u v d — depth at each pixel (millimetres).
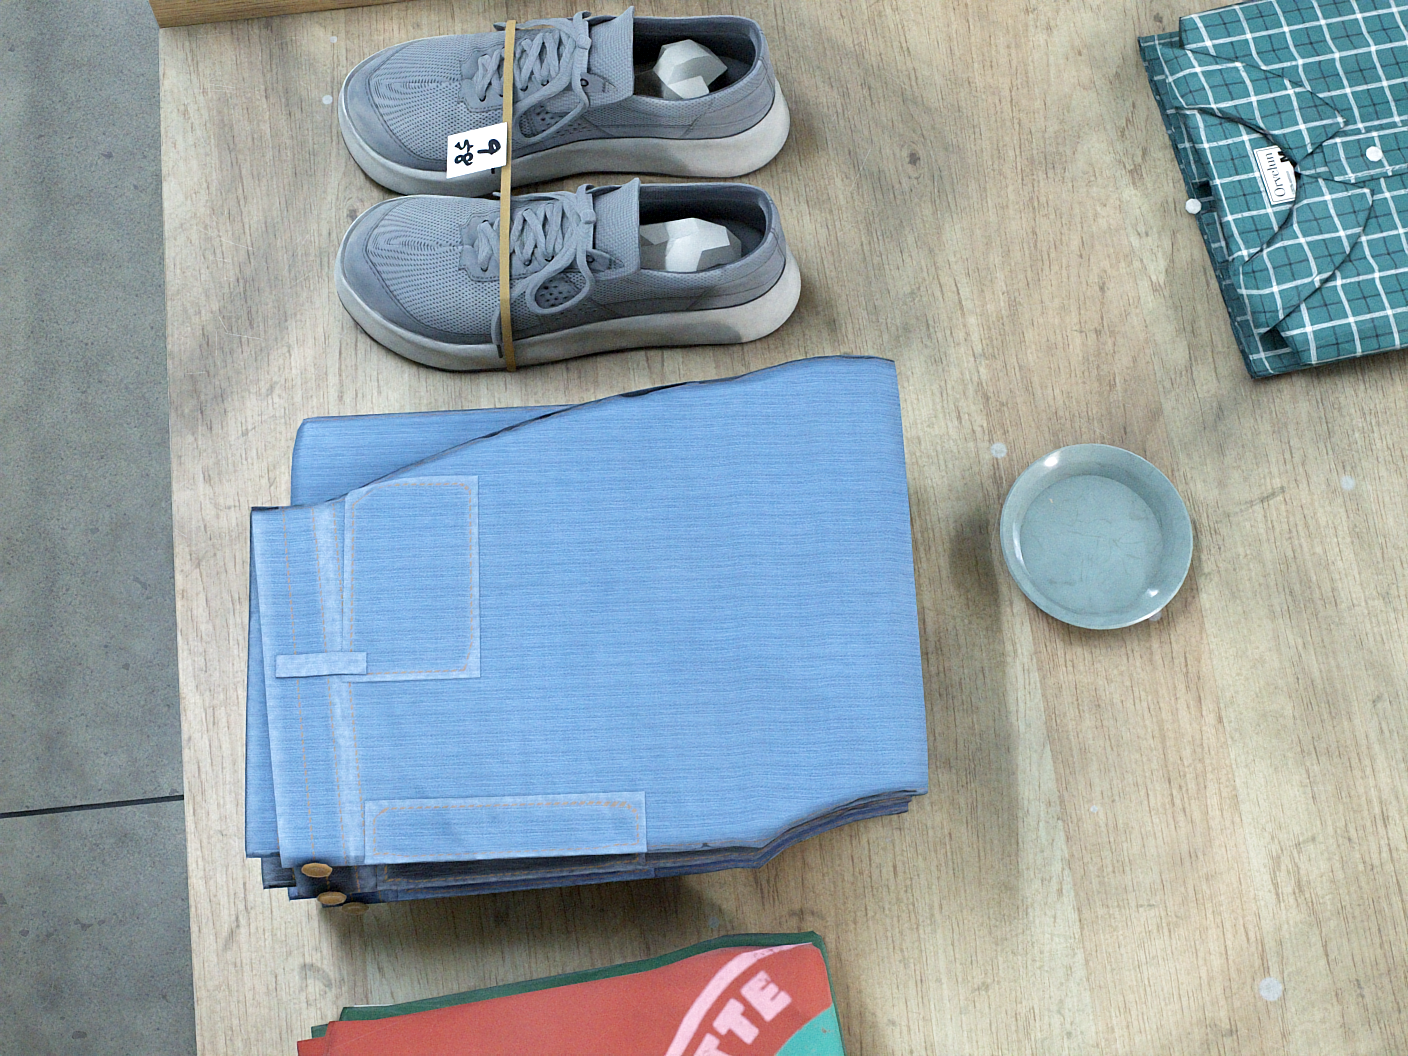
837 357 1140
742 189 1239
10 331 2262
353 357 1304
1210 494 1278
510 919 1194
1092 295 1321
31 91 2358
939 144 1354
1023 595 1257
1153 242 1333
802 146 1353
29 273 2285
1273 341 1299
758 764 1067
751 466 1117
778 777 1065
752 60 1319
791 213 1337
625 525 1107
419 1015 1078
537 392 1297
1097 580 1255
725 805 1061
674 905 1197
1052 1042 1173
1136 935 1192
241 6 1368
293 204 1338
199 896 1196
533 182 1338
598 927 1193
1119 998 1181
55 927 2057
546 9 1385
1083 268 1326
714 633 1089
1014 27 1383
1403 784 1221
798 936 1119
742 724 1072
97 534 2189
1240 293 1289
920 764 1074
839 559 1102
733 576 1099
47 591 2168
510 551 1102
